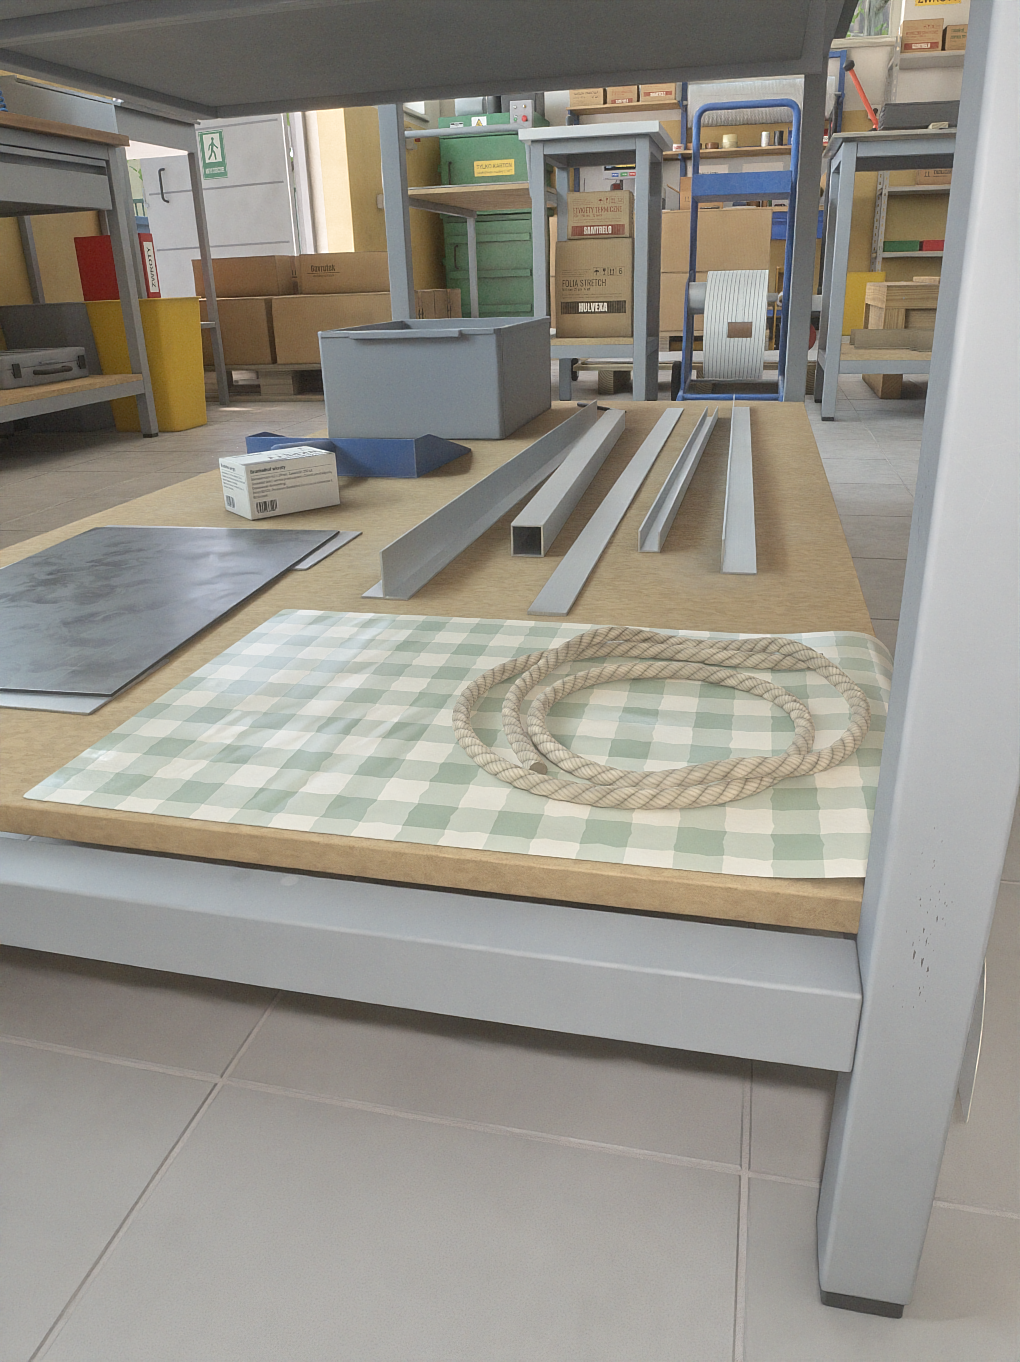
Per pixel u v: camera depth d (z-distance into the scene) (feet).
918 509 1.047
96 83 3.395
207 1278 1.501
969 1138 1.701
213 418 11.471
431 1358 1.378
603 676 1.972
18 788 1.654
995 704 1.020
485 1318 1.432
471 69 3.577
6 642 2.304
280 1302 1.463
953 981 1.158
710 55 3.449
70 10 2.622
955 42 20.517
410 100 3.948
